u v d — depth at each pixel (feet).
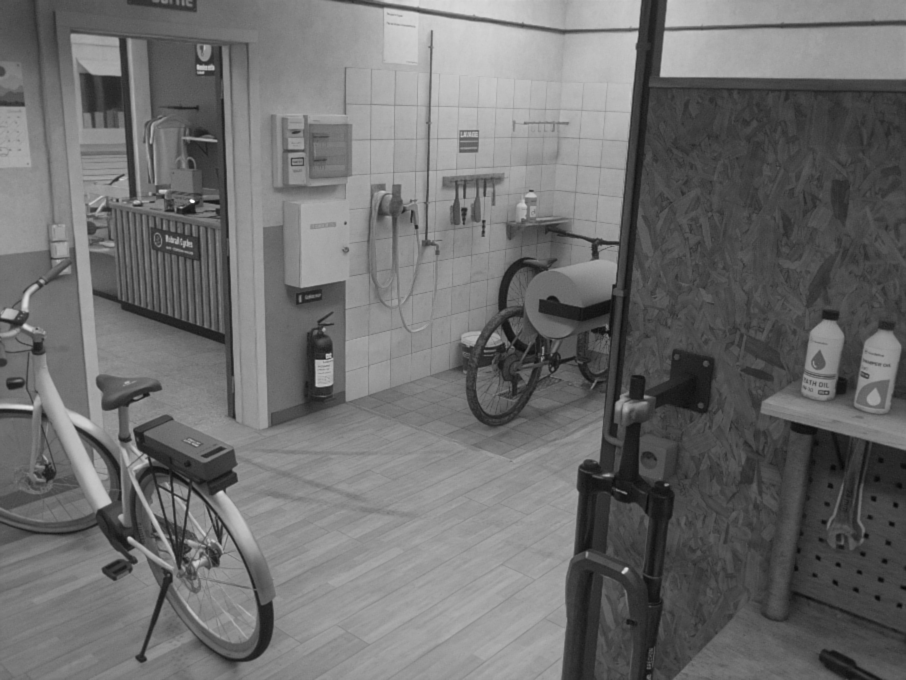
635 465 5.341
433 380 19.273
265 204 15.148
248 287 15.408
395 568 11.510
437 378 19.420
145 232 22.711
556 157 21.638
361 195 16.821
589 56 20.546
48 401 10.415
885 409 4.723
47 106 11.902
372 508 13.168
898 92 4.720
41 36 11.655
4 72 11.452
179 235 21.668
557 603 10.836
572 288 6.031
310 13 15.035
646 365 6.062
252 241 15.096
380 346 18.134
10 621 10.081
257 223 15.054
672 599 6.290
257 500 13.294
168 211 22.213
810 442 5.104
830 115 4.966
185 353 20.606
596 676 6.895
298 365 16.523
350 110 16.156
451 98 18.217
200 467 8.127
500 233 20.513
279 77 14.819
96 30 12.269
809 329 5.276
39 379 10.385
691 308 5.757
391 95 16.878
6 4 11.309
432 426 16.558
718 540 5.955
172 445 8.424
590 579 5.696
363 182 16.790
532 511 13.254
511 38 19.360
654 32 5.577
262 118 14.727
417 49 17.179
